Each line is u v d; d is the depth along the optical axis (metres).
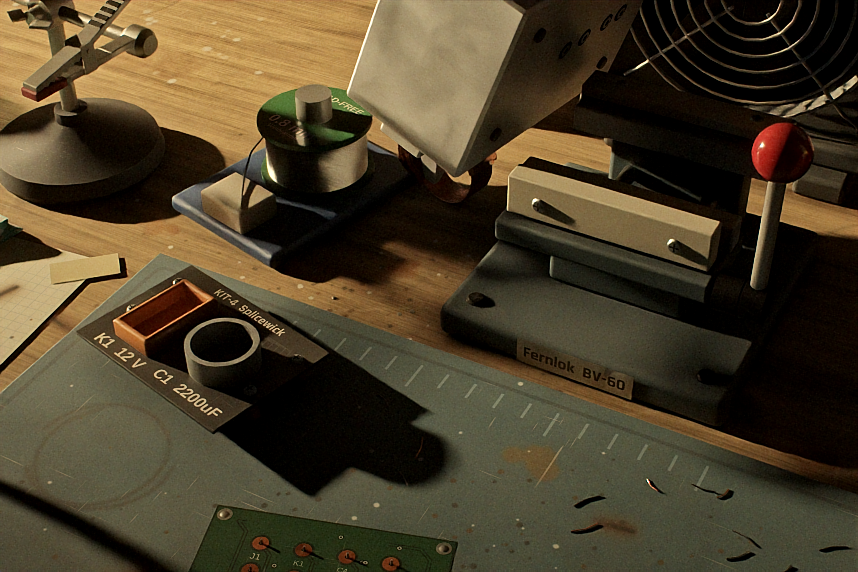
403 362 0.554
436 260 0.612
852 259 0.611
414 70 0.541
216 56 0.759
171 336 0.542
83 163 0.647
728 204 0.586
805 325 0.575
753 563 0.471
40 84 0.557
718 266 0.518
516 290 0.572
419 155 0.564
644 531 0.483
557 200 0.528
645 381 0.530
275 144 0.621
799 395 0.542
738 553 0.475
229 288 0.592
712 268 0.517
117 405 0.535
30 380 0.546
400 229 0.630
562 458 0.511
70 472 0.507
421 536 0.465
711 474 0.504
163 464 0.510
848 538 0.480
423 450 0.515
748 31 0.644
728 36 0.664
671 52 0.671
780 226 0.606
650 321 0.555
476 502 0.494
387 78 0.552
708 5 0.647
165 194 0.654
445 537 0.481
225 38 0.776
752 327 0.552
